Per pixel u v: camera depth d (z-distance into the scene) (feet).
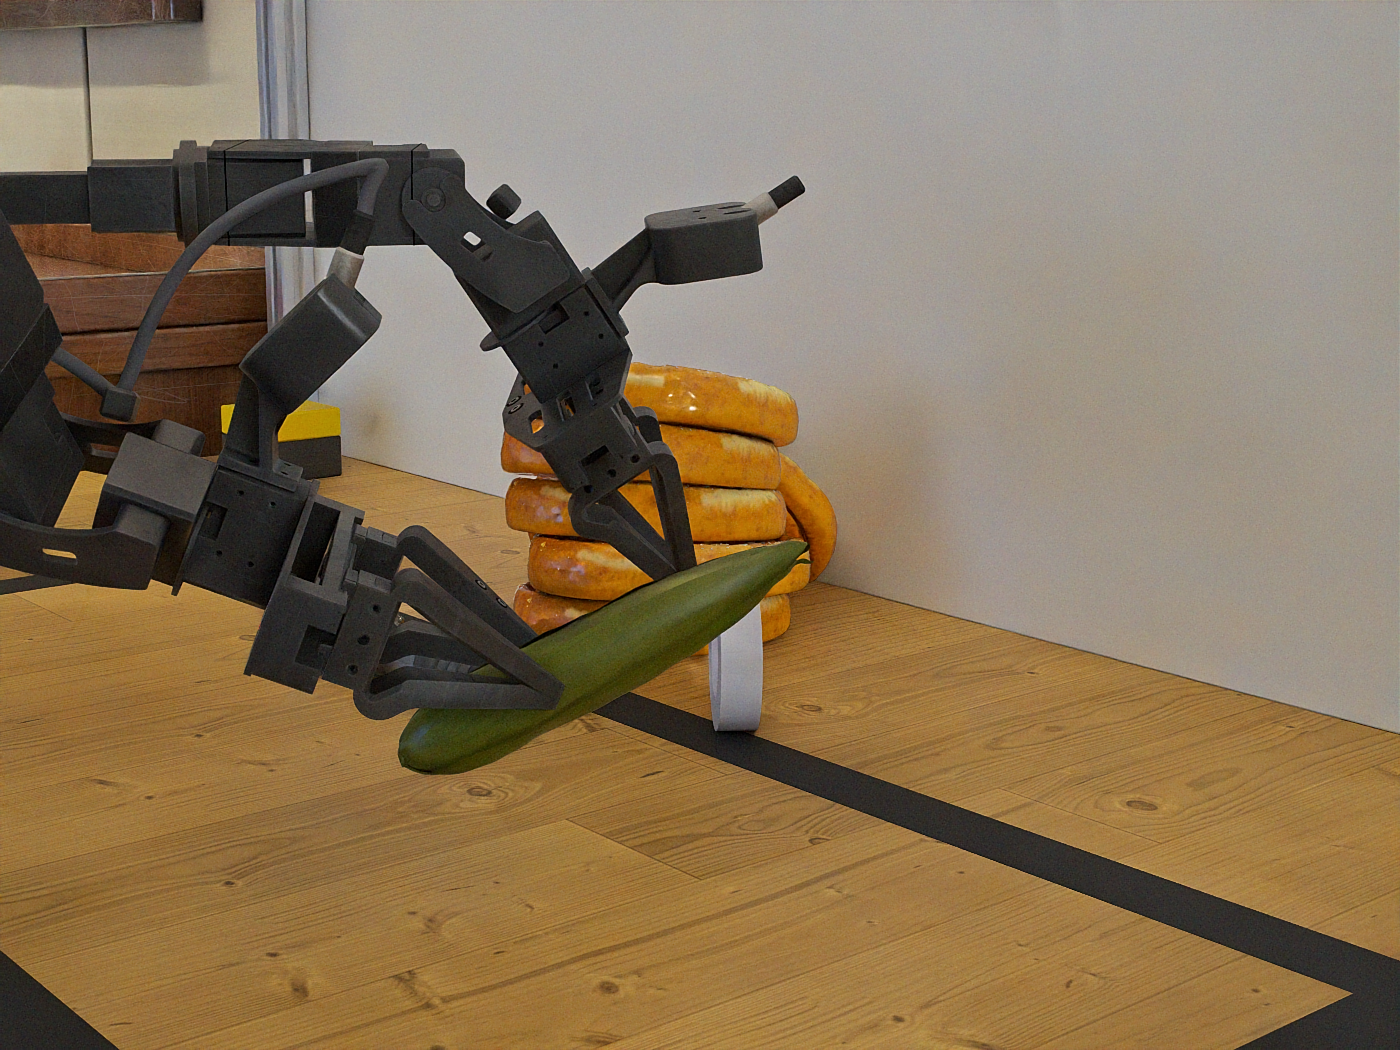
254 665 2.312
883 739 3.157
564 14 4.574
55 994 2.252
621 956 2.360
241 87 6.786
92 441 2.527
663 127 4.363
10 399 2.354
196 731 3.176
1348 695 3.256
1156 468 3.486
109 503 2.407
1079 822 2.802
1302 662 3.313
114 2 7.213
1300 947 2.394
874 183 3.908
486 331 4.969
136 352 2.480
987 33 3.648
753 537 3.654
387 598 2.412
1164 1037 2.165
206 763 3.026
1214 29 3.287
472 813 2.823
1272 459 3.307
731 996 2.257
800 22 4.005
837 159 3.976
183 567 2.461
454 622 2.440
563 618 3.596
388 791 2.910
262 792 2.903
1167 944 2.402
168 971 2.313
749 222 2.918
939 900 2.529
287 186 2.452
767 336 4.196
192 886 2.559
